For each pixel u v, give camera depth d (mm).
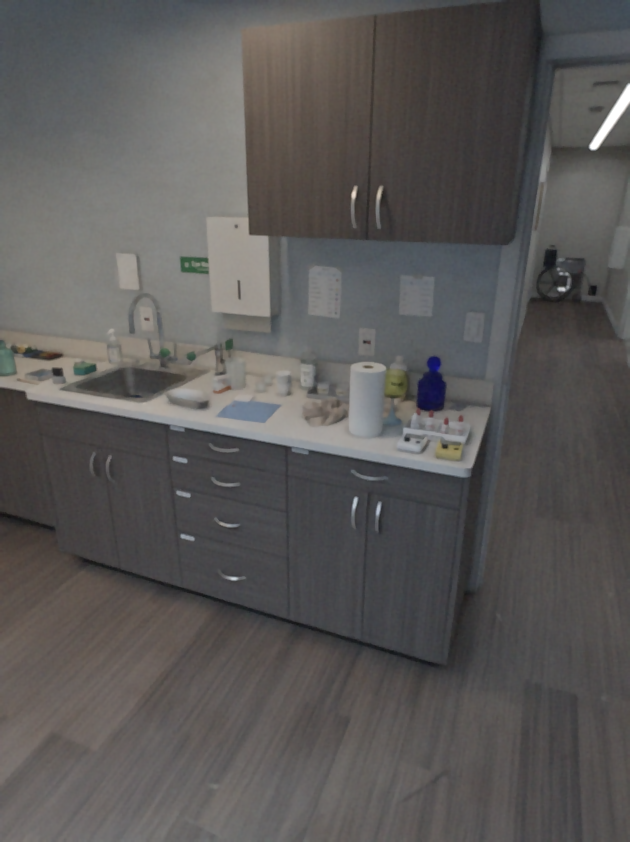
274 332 2417
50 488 2455
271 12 1978
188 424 1999
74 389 2284
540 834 1547
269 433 1886
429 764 1735
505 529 2972
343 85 1677
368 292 2198
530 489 3384
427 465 1699
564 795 1649
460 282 2054
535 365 5906
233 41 2061
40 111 2475
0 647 2166
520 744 1802
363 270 2175
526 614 2366
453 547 1793
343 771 1712
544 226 9521
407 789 1661
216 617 2331
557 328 7608
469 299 2063
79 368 2455
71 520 2477
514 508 3175
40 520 2799
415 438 1794
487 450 2227
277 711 1909
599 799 1639
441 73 1570
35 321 2927
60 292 2794
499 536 2910
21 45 2397
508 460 3756
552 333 7322
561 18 1680
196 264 2442
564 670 2087
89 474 2327
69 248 2677
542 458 3790
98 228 2574
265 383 2389
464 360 2148
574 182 9138
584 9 1652
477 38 1510
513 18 1466
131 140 2356
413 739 1815
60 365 2750
